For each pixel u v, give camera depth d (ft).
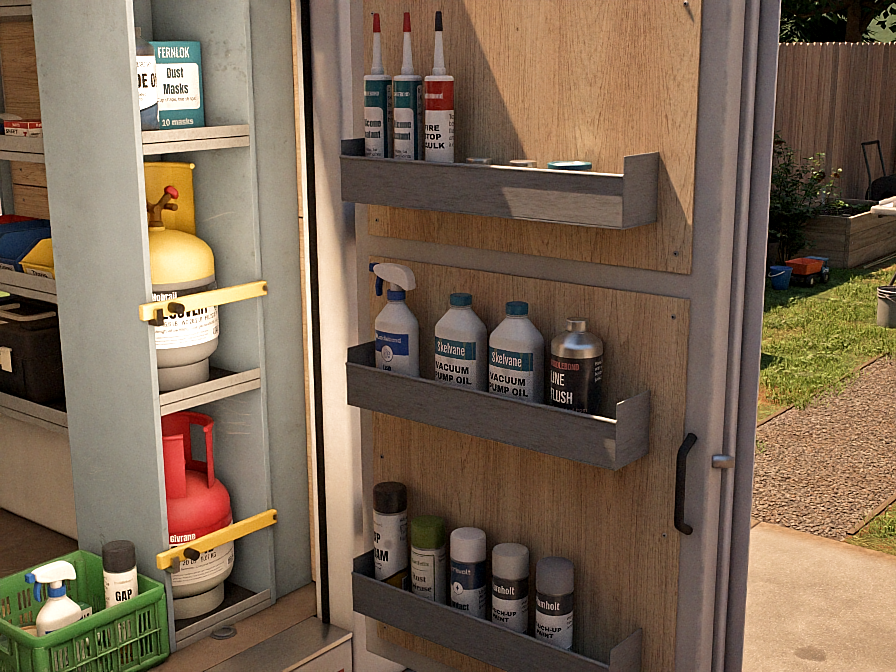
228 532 8.306
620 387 6.359
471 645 6.951
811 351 22.696
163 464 7.846
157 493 7.871
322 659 8.224
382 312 7.049
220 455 8.881
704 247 5.908
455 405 6.674
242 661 8.031
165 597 7.929
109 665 7.665
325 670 8.266
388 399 7.001
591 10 6.037
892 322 24.796
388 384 6.978
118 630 7.681
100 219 7.693
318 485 8.305
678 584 6.385
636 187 5.819
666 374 6.162
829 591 12.880
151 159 8.599
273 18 8.084
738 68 5.738
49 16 7.627
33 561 9.631
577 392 6.203
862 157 37.819
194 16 8.135
